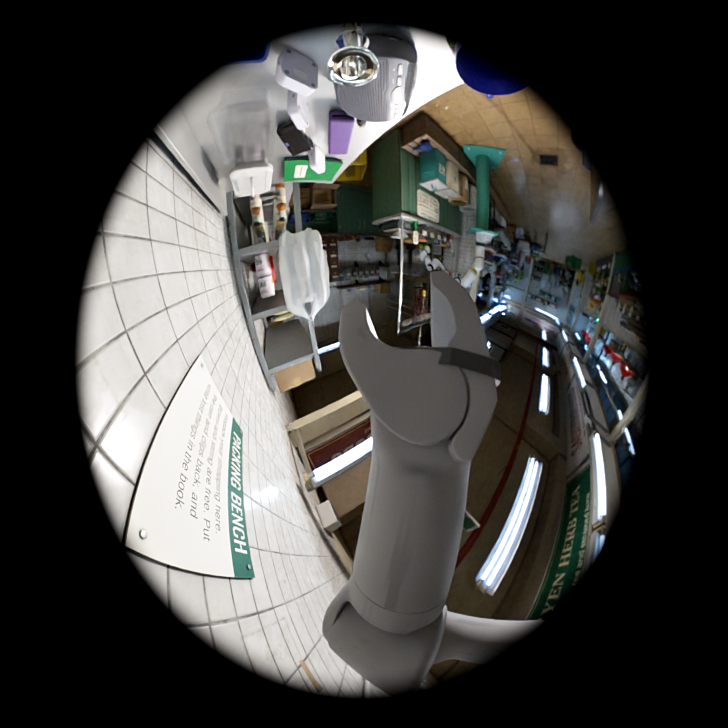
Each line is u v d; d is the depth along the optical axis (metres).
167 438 0.088
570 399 1.465
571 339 2.186
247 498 0.221
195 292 0.216
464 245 1.716
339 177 1.369
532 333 4.818
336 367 3.723
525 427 1.796
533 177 0.604
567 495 0.589
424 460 0.065
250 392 0.504
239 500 0.187
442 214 1.382
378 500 0.066
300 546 0.326
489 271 2.468
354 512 1.118
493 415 2.394
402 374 0.077
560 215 0.802
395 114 0.139
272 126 0.152
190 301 0.196
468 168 0.931
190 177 0.122
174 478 0.077
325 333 3.225
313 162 0.286
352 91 0.090
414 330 4.806
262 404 0.625
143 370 0.073
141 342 0.072
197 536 0.068
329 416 1.182
